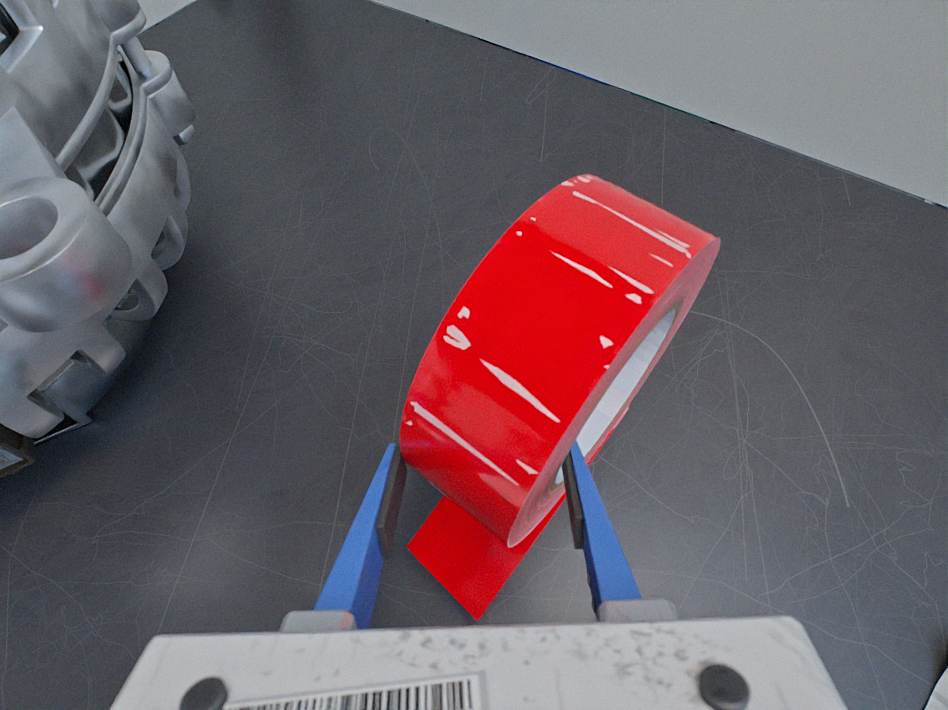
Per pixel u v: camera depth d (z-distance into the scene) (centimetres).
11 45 17.1
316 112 39.8
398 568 23.6
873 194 33.0
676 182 34.3
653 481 24.9
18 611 23.5
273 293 31.6
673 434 26.0
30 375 19.6
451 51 42.8
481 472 13.1
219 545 24.5
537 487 13.1
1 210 14.0
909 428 25.5
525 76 40.7
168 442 27.2
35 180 14.4
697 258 13.3
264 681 7.9
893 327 28.3
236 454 26.7
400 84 41.0
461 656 8.0
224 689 7.7
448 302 30.6
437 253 32.4
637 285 12.0
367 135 38.2
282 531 24.7
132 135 22.2
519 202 34.2
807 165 34.5
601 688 7.4
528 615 22.4
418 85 40.8
